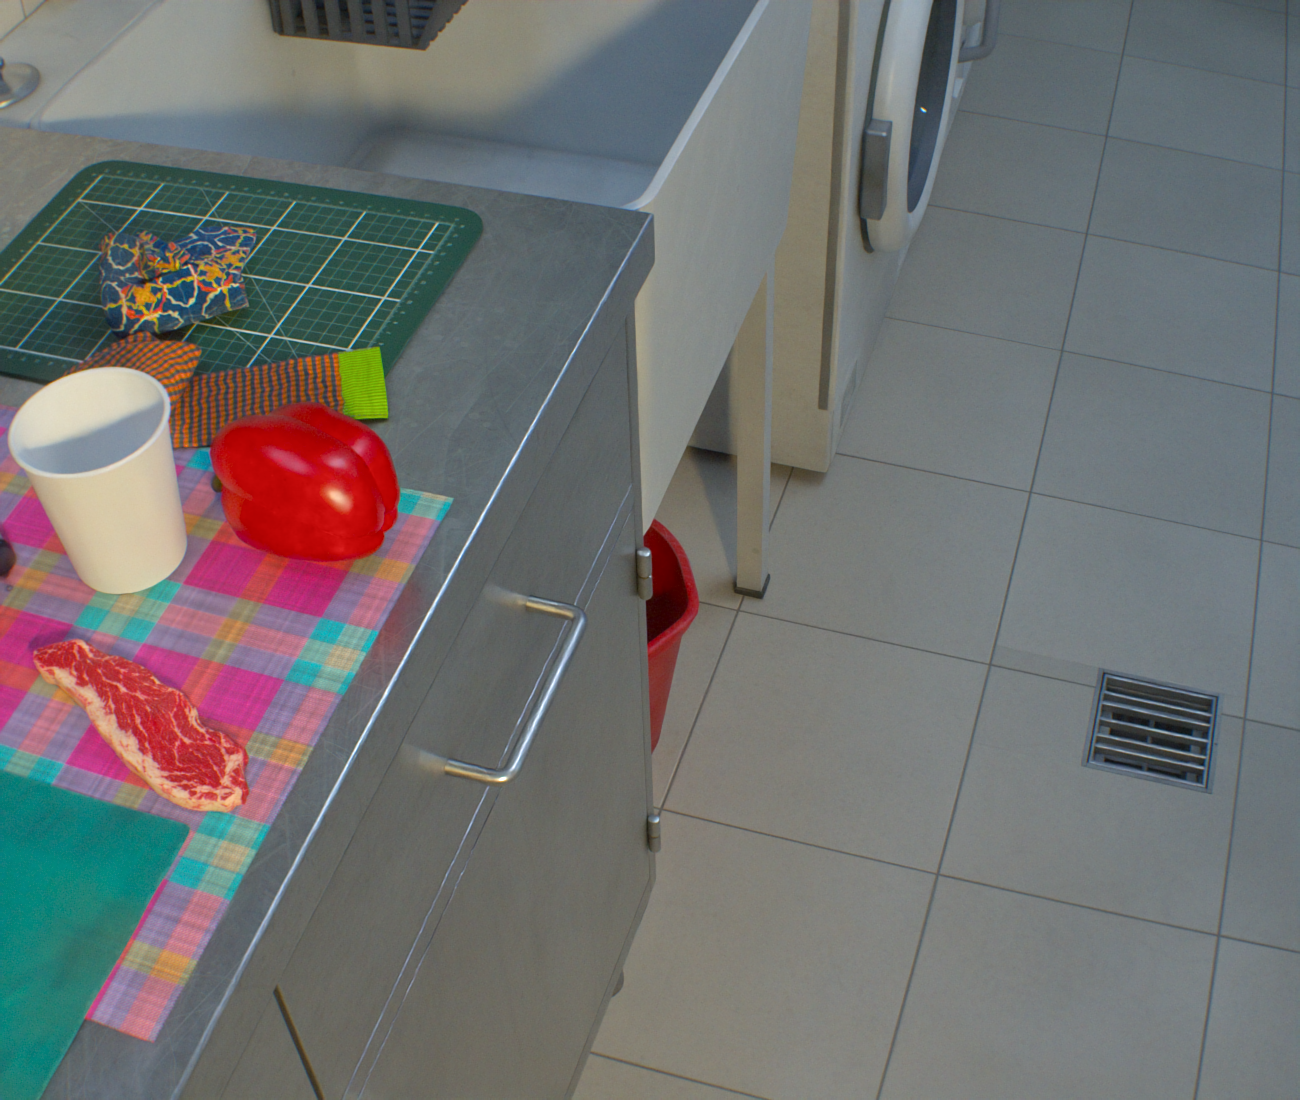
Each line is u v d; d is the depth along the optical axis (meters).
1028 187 2.649
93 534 0.789
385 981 0.903
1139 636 1.988
